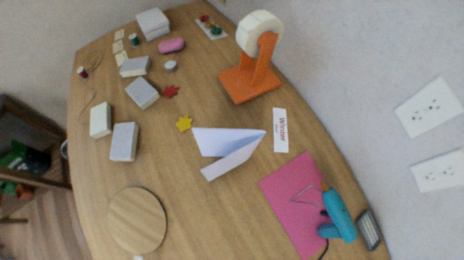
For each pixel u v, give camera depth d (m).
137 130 0.369
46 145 0.858
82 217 0.275
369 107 0.260
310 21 0.294
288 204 0.323
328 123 0.393
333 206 0.219
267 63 0.347
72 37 0.504
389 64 0.184
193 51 0.491
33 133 0.692
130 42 0.512
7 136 0.518
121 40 0.518
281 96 0.435
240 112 0.407
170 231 0.291
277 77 0.462
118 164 0.337
